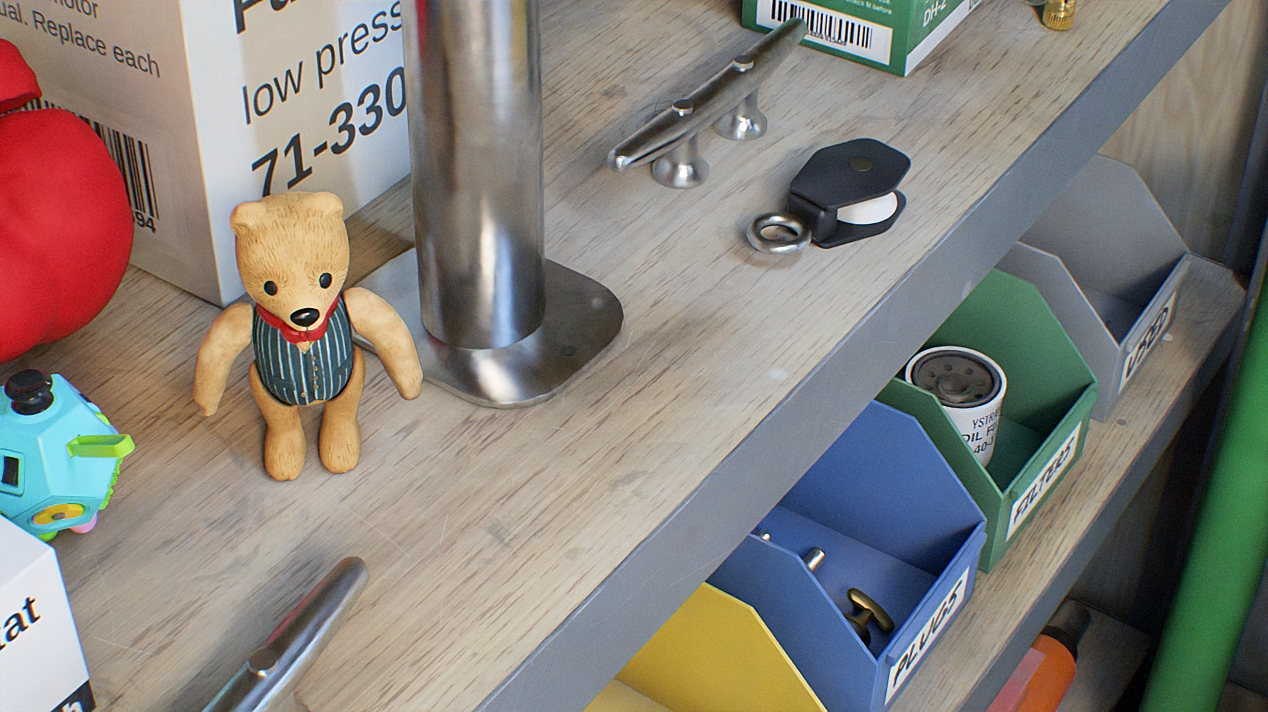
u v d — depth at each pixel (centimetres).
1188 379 137.0
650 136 75.4
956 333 131.5
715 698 107.6
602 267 74.1
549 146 81.1
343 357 62.0
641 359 69.5
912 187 78.9
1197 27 99.4
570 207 77.4
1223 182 149.5
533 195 66.4
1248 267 147.3
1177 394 135.6
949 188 78.9
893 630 116.3
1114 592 180.4
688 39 88.9
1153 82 95.4
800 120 83.1
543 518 62.7
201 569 60.5
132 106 68.1
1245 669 174.9
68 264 64.6
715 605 103.0
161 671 56.9
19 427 57.7
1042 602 120.0
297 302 59.0
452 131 63.3
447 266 67.1
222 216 69.5
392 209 77.2
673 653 107.8
